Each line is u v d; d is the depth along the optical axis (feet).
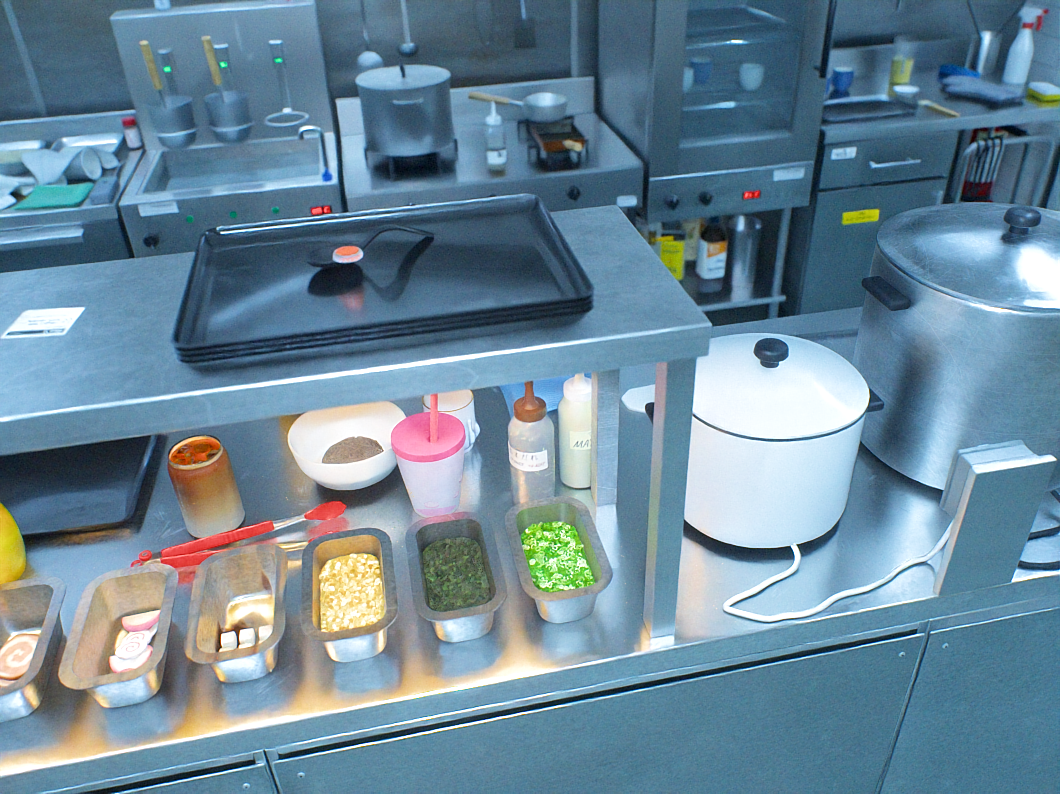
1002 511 3.257
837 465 3.485
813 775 3.967
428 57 9.945
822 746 3.852
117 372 2.439
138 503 4.118
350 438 4.278
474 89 9.855
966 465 3.211
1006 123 9.331
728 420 3.404
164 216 8.072
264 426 4.611
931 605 3.481
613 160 8.845
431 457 3.696
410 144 8.699
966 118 9.203
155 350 2.535
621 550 3.741
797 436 3.325
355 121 9.779
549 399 4.684
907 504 3.922
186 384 2.373
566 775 3.578
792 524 3.580
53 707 3.169
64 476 4.290
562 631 3.381
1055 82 10.751
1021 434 3.666
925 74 10.694
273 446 4.459
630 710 3.430
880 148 9.188
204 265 2.819
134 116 9.322
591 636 3.356
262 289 2.694
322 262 2.808
